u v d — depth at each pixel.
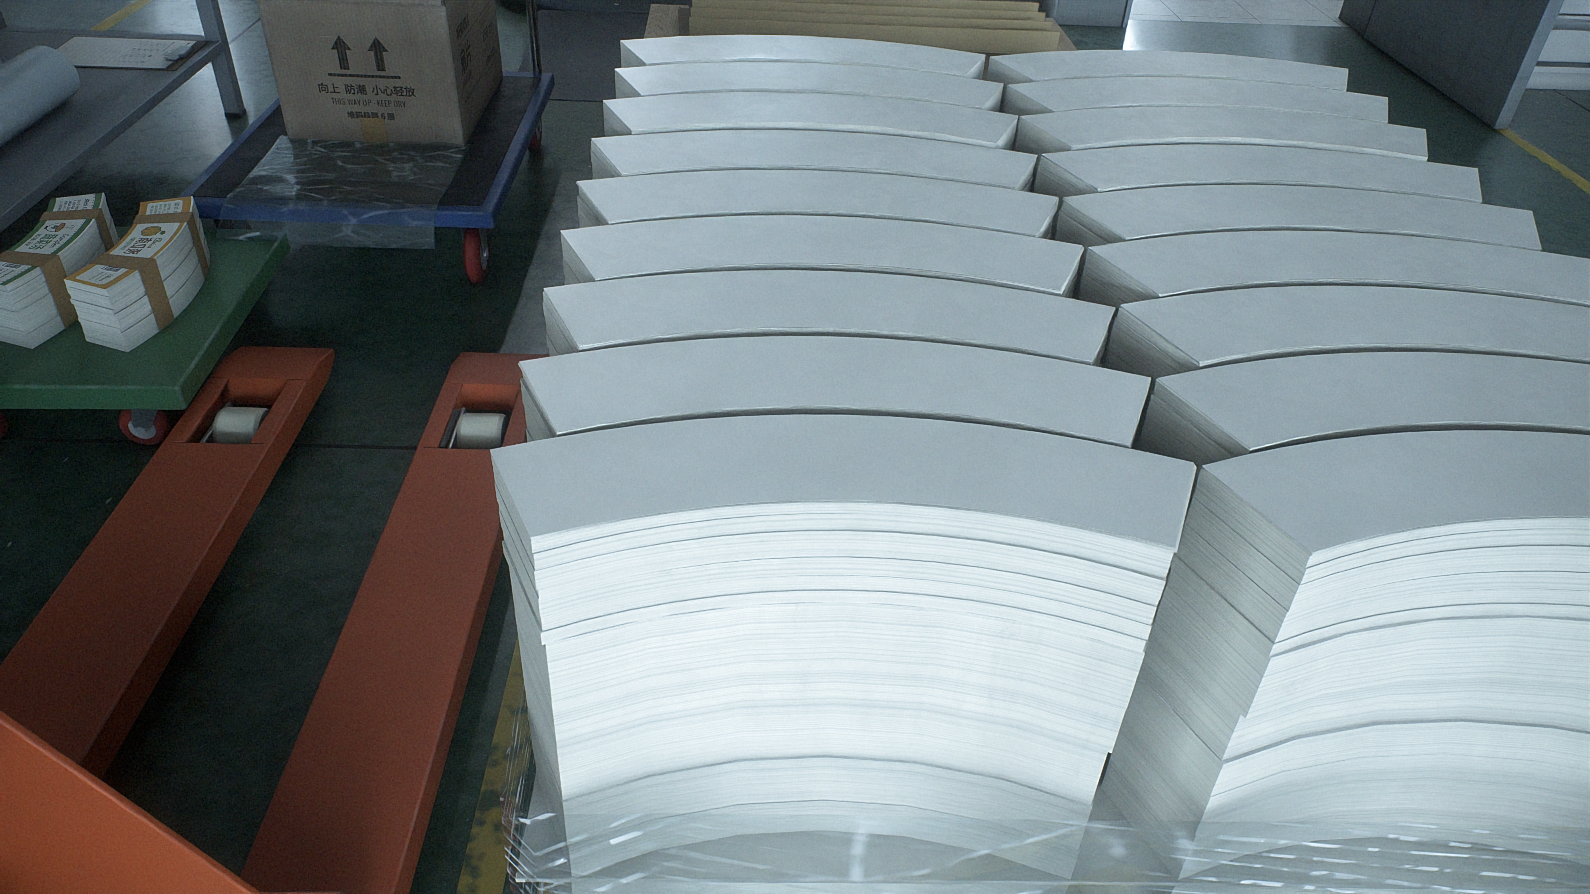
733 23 2.425
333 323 2.199
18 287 1.761
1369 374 0.792
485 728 1.428
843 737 0.779
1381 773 0.803
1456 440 0.730
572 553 0.630
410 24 2.281
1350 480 0.690
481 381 1.908
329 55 2.313
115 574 1.500
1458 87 3.534
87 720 1.308
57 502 1.740
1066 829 0.786
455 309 2.263
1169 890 0.823
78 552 1.653
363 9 2.262
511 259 2.446
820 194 0.997
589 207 0.979
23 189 2.152
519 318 2.247
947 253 0.914
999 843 0.818
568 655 0.672
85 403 1.748
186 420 1.781
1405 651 0.723
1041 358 0.789
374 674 1.381
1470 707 0.772
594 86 3.301
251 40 3.525
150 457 1.838
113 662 1.379
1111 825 0.852
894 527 0.665
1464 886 0.826
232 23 3.650
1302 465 0.700
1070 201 1.004
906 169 1.051
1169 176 1.065
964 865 0.819
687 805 0.797
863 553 0.677
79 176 2.676
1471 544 0.677
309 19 2.271
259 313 2.216
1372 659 0.720
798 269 0.893
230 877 0.974
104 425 1.902
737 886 0.868
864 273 0.880
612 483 0.655
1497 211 1.029
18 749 0.866
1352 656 0.712
